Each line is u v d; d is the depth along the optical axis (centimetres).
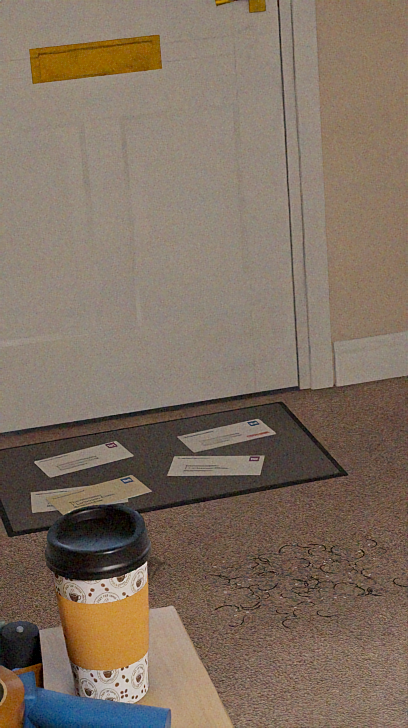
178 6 404.6
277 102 418.5
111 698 142.2
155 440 419.4
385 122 427.2
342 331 443.2
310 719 298.5
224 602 340.6
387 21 418.6
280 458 404.0
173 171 418.0
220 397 440.8
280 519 374.2
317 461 400.8
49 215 413.8
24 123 404.7
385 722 295.9
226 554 360.2
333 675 311.7
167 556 361.2
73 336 425.4
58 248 417.1
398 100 426.1
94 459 410.1
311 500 382.2
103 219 417.3
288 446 410.3
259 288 433.5
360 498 381.4
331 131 424.4
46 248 416.4
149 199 418.8
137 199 418.4
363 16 416.7
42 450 418.4
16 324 420.9
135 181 416.7
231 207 425.0
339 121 424.1
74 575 137.2
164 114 413.0
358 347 444.1
